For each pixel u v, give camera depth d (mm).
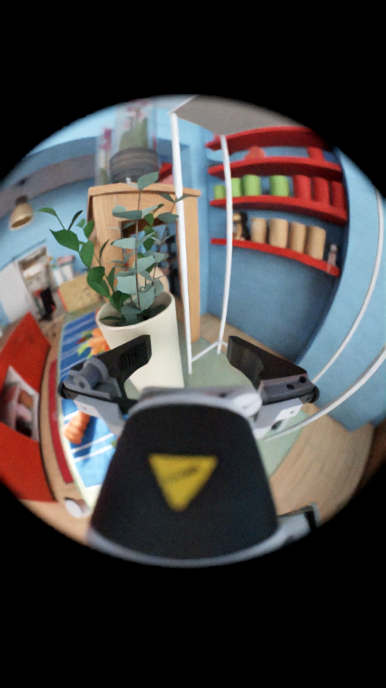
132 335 156
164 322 174
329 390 747
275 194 544
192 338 519
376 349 292
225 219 1298
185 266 223
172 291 3090
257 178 556
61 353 508
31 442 418
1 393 485
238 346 120
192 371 444
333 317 620
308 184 283
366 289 306
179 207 154
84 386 55
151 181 61
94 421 286
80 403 55
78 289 806
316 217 512
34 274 3671
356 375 478
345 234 344
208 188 1144
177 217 129
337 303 559
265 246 909
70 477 414
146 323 154
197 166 868
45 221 1309
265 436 248
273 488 411
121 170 119
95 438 245
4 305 1301
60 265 2043
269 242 874
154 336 172
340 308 548
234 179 682
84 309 898
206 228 1545
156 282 213
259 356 96
